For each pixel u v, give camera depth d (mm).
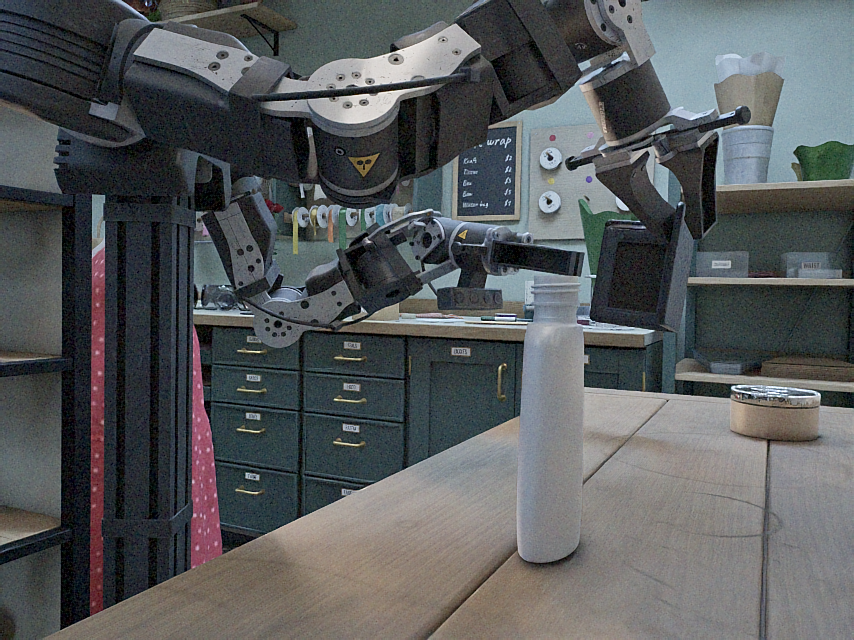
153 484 650
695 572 328
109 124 493
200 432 1753
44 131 1461
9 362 1296
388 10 3109
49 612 1487
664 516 409
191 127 473
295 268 3358
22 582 1523
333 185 484
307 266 3327
